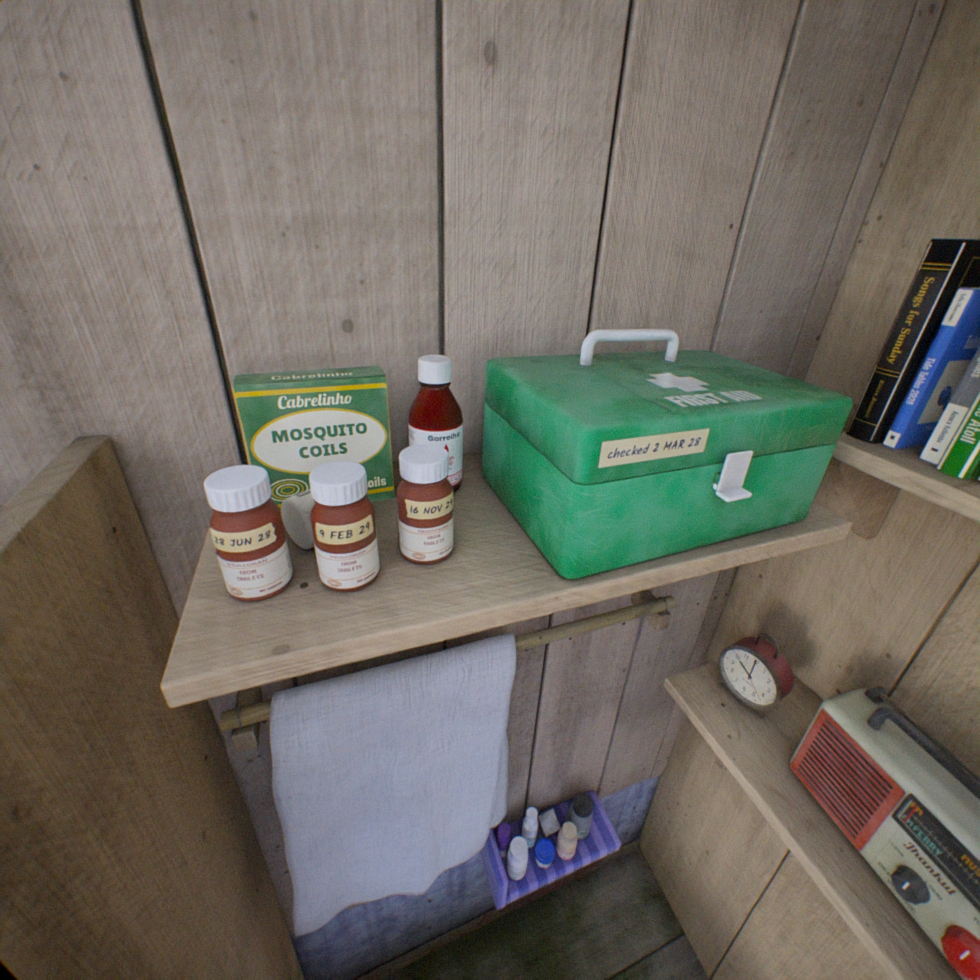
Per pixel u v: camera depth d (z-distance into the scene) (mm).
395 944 1222
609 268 580
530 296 560
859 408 573
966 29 580
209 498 319
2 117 349
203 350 460
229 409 496
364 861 814
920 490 495
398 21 405
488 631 799
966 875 521
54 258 393
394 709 644
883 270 688
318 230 450
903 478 508
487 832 910
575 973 1298
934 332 510
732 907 1167
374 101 422
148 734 461
